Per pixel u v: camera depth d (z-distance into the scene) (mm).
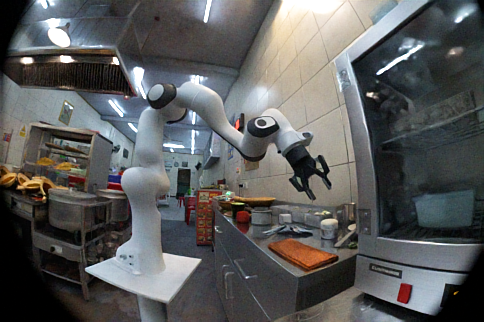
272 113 616
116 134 6862
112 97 4135
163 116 630
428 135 220
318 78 1040
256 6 2008
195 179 12076
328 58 950
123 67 1235
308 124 1109
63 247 628
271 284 363
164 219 4057
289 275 288
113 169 6468
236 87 3469
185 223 3936
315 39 1080
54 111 2664
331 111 913
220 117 642
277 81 1633
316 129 1025
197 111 609
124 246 442
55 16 1337
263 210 790
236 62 3182
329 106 929
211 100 595
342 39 832
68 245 655
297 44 1314
